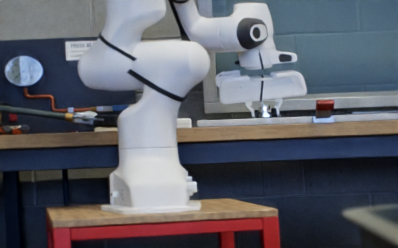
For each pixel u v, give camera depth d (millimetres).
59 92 2732
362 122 2165
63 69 2734
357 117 2185
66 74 2733
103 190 3083
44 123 2730
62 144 2166
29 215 3081
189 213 1714
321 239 3075
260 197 3084
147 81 1855
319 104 2111
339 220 3077
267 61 2288
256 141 2212
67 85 2732
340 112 2949
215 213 1721
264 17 2271
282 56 2297
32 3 3101
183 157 2212
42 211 3082
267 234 1737
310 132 2164
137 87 1900
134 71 1864
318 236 3076
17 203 2923
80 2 3100
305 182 3080
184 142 2215
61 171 3085
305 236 3076
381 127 2164
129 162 1859
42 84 2733
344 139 2212
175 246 3077
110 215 1739
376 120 2185
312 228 3076
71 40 2736
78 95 2731
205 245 3076
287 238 3076
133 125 1864
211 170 3083
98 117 2280
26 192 3084
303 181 3084
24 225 3080
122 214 1753
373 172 3080
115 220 1690
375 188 3078
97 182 3084
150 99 1856
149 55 1858
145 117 1860
